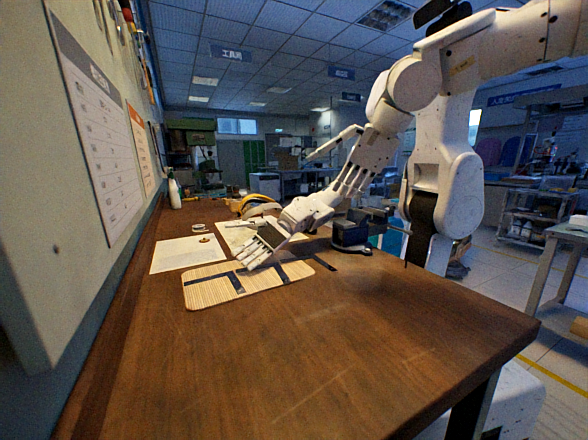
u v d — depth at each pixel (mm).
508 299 1891
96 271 285
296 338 403
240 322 445
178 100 6942
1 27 182
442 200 687
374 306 485
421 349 376
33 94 211
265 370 344
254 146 8779
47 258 193
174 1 2574
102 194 341
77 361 283
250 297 524
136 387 321
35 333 168
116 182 427
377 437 260
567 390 1161
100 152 363
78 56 334
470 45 347
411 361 354
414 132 8314
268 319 452
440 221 699
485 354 364
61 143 249
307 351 376
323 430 267
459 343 387
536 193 2509
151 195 922
